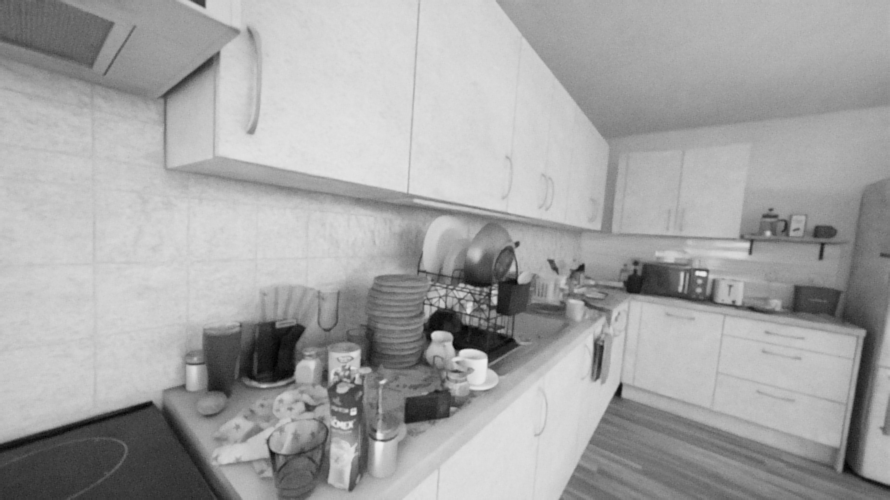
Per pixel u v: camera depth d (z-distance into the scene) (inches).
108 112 25.22
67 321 24.58
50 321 23.93
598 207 103.53
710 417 95.36
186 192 29.44
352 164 28.72
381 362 36.99
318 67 25.38
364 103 29.09
